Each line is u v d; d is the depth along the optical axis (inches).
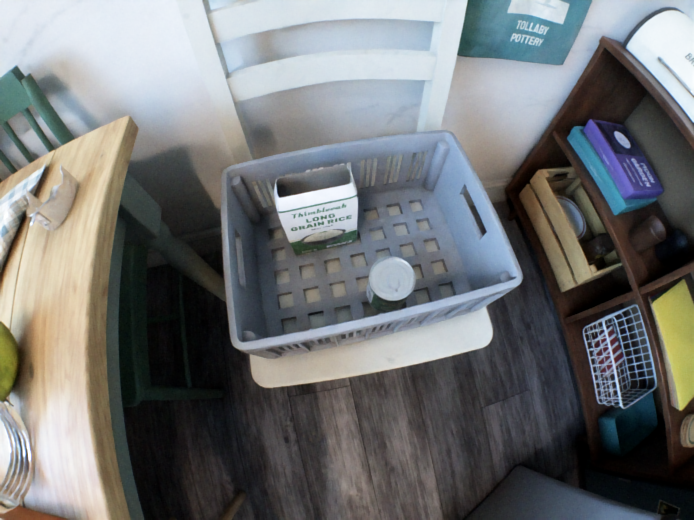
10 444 5.97
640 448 21.07
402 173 21.24
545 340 36.05
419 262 20.82
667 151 20.99
